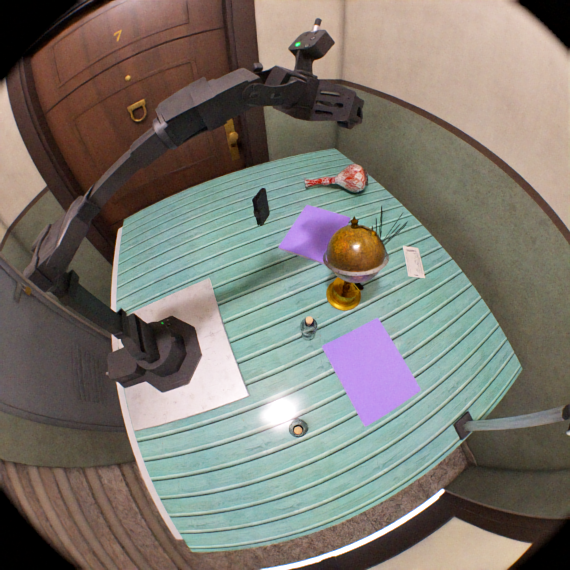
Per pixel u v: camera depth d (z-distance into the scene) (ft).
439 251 2.316
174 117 0.518
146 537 1.705
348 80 2.651
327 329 1.895
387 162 3.036
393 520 2.581
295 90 0.628
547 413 0.546
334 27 1.814
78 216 0.534
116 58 1.127
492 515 1.090
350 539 2.419
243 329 1.907
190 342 1.772
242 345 1.834
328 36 0.510
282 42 1.923
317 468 1.314
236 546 0.880
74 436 1.834
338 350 1.766
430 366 1.677
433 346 1.767
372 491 1.174
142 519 2.010
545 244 1.249
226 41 1.743
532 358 1.635
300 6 1.372
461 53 0.926
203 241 2.440
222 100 0.544
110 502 2.020
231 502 1.139
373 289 2.080
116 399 3.760
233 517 1.058
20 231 1.690
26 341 1.696
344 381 1.636
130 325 1.244
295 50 0.576
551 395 1.265
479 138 1.486
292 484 1.246
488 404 1.413
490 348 1.694
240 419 1.520
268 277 2.170
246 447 1.404
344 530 2.579
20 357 1.426
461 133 1.658
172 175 3.329
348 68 2.458
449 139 1.854
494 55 0.620
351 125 0.870
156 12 0.788
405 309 1.965
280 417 1.533
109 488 2.253
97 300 0.971
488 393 1.468
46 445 1.090
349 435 1.443
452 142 1.841
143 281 2.185
